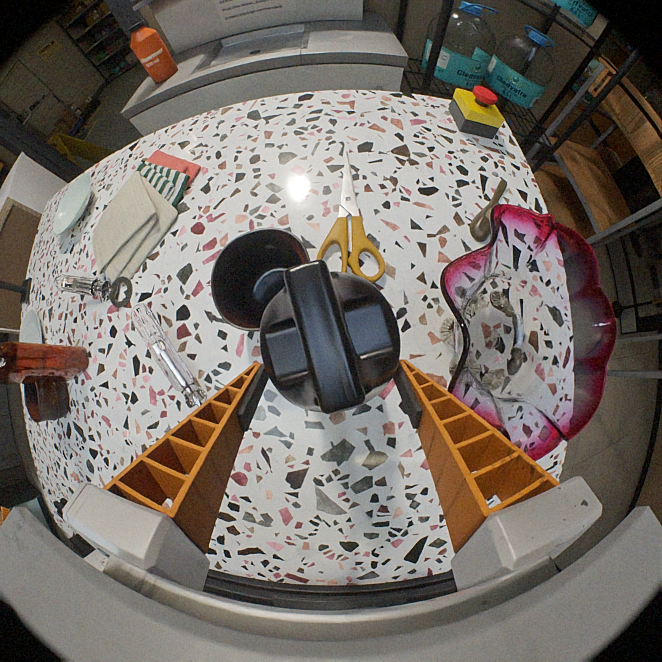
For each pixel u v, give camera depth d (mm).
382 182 287
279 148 299
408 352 269
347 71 334
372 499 258
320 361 55
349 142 294
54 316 306
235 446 65
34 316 297
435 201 281
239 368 277
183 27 230
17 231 339
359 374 56
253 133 305
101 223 280
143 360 285
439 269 274
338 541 254
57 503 243
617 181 649
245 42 339
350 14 276
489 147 285
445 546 244
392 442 262
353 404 54
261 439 270
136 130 1186
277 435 269
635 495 682
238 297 253
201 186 301
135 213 267
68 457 283
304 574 251
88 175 288
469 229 275
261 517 262
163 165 297
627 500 717
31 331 304
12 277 407
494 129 260
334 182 290
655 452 613
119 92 1344
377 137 293
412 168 287
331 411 54
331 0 228
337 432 266
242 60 292
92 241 294
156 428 277
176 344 284
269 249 241
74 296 304
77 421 286
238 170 299
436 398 75
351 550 252
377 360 74
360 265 279
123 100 1294
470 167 283
